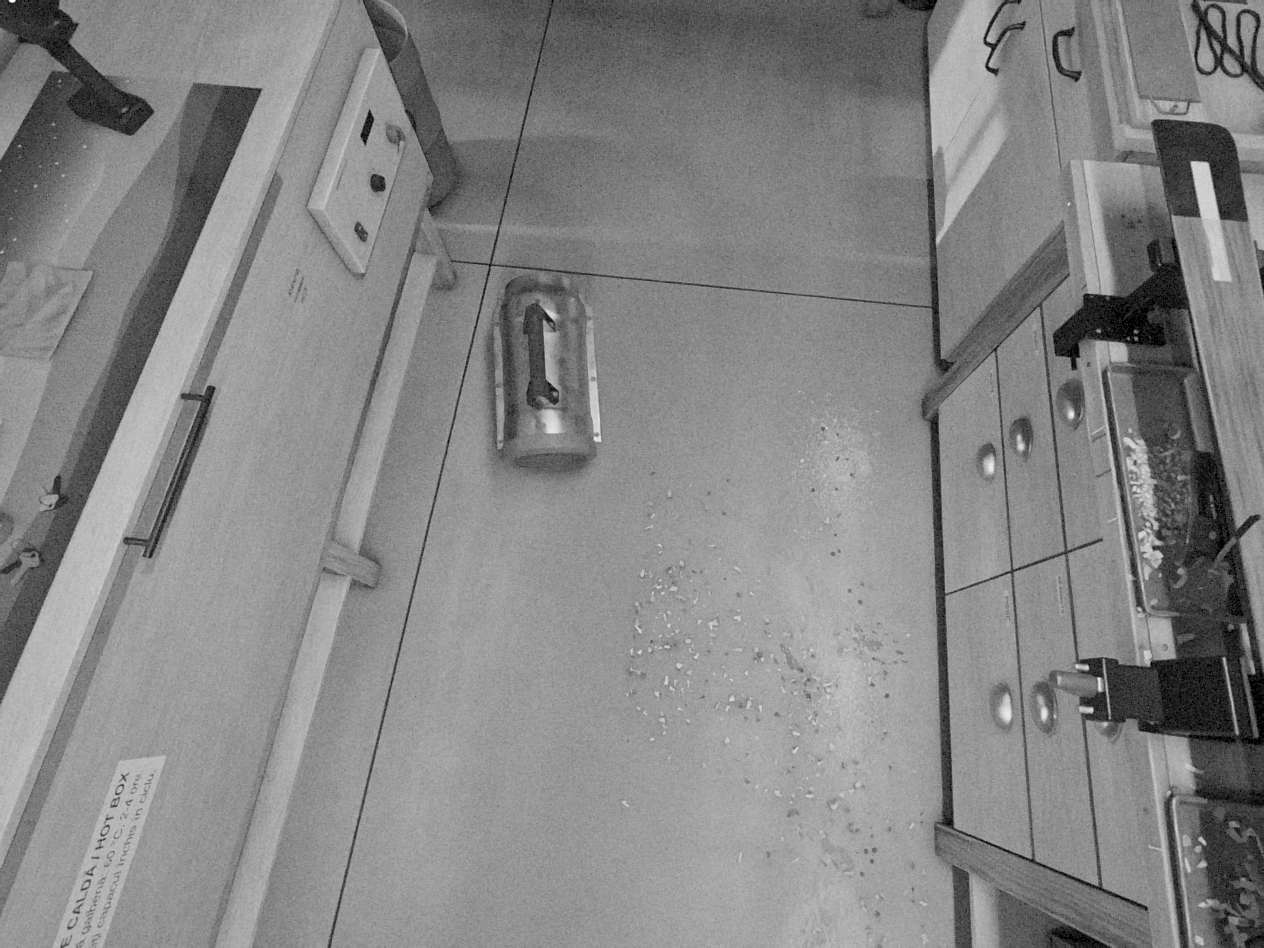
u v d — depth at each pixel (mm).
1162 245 867
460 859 1564
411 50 1807
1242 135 1141
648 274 2126
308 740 1657
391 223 1592
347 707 1683
